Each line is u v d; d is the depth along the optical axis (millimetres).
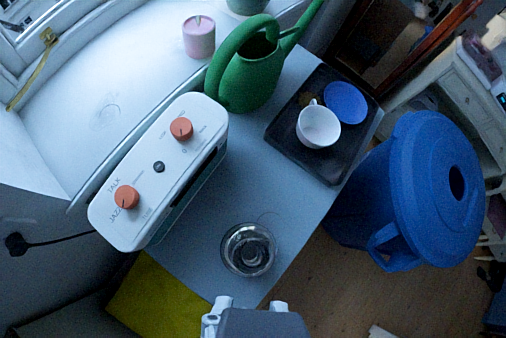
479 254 1390
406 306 1177
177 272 375
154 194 276
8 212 187
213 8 487
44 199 256
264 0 436
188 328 584
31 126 339
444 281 1267
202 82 609
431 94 999
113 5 394
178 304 592
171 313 583
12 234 196
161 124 301
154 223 271
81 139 356
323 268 1175
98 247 552
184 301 597
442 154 590
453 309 1216
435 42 751
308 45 1058
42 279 334
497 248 1040
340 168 471
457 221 540
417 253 545
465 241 540
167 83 412
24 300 282
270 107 489
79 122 363
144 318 557
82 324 465
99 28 410
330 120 448
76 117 364
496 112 625
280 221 429
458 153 611
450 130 643
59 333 353
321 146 414
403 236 569
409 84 1053
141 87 402
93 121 369
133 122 382
